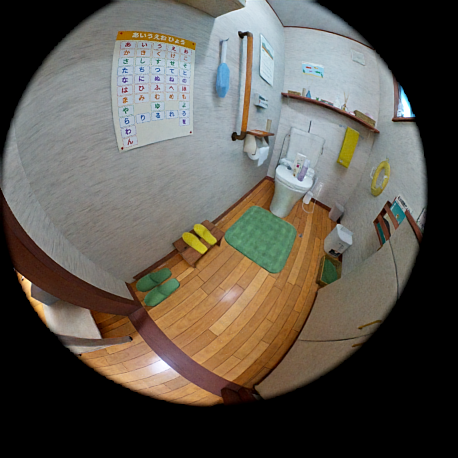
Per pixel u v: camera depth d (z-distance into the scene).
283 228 0.963
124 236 0.410
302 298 0.449
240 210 1.164
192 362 0.169
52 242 0.106
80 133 0.165
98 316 0.227
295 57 0.593
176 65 0.255
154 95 0.277
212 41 0.252
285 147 1.321
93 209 0.273
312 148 0.943
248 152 0.817
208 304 0.499
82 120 0.153
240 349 0.247
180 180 0.539
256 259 0.740
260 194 1.394
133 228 0.437
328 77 0.489
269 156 1.423
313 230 0.924
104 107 0.187
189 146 0.490
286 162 1.120
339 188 0.953
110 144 0.255
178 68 0.267
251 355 0.200
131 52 0.132
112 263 0.386
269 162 1.533
